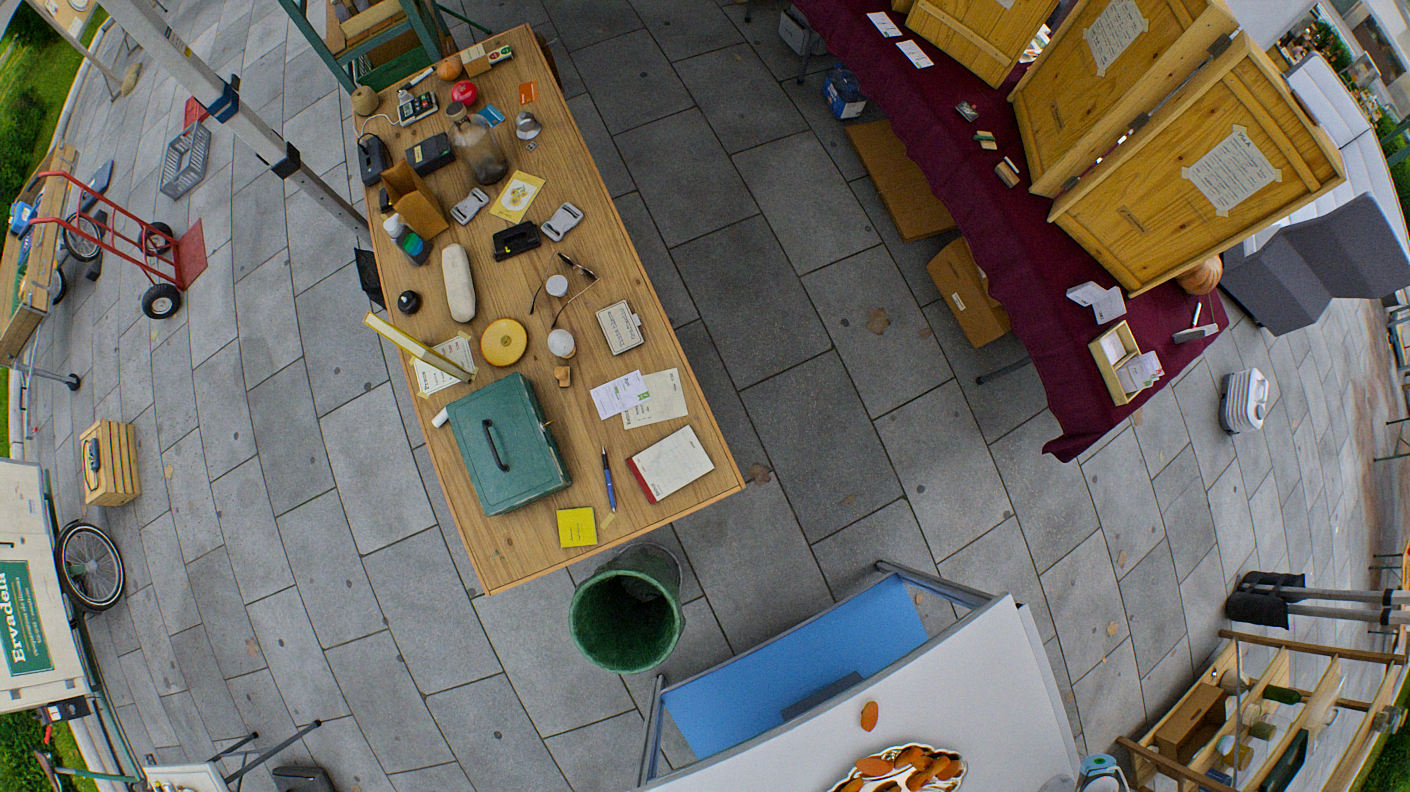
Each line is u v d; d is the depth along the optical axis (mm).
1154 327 1208
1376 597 757
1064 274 1228
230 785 1484
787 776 910
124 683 1529
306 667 1666
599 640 1252
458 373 1087
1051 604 1759
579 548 1091
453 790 1592
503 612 1750
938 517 1830
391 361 1916
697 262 1999
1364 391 1966
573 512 1096
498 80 1317
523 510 1104
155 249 1886
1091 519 1823
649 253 2004
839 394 1912
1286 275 1539
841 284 1991
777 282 1988
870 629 1538
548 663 1718
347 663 1682
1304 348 2009
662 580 1213
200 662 1622
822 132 2124
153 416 1847
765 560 1801
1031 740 911
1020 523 1824
